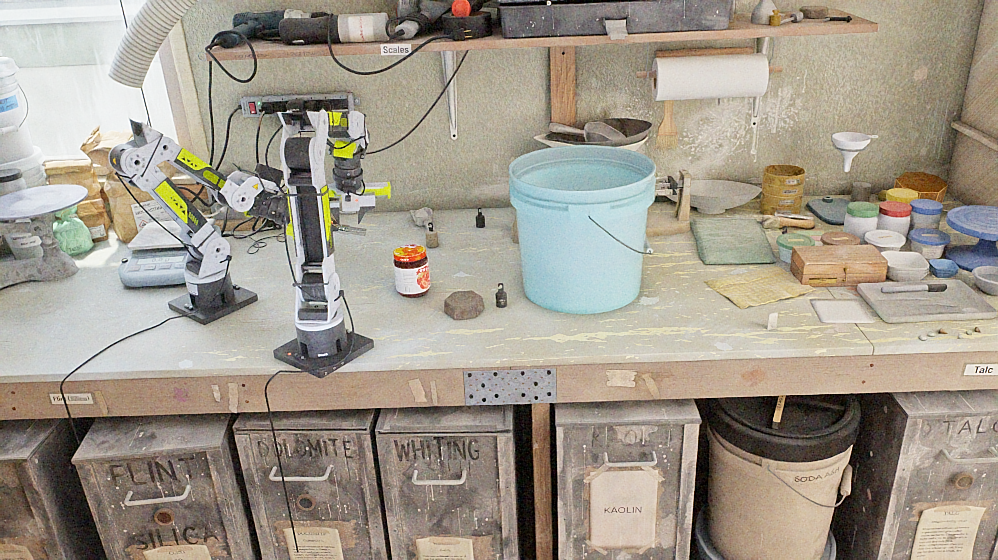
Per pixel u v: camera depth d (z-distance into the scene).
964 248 1.854
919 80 2.114
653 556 1.755
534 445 1.679
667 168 2.225
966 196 2.135
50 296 1.878
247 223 2.192
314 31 1.857
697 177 2.236
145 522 1.649
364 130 1.724
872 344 1.528
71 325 1.741
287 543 1.752
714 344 1.552
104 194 2.255
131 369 1.563
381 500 1.698
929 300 1.671
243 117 2.174
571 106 2.133
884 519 1.692
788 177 2.054
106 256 2.081
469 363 1.543
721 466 1.722
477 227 2.143
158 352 1.618
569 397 1.580
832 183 2.240
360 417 1.632
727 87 1.879
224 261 1.749
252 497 1.692
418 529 1.701
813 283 1.743
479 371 1.554
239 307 1.773
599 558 1.760
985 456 1.624
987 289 1.668
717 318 1.644
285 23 1.855
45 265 1.951
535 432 1.665
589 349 1.555
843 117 2.159
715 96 1.907
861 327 1.585
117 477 1.595
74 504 1.734
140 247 1.931
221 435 1.604
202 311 1.738
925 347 1.519
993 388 1.562
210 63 1.923
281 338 1.648
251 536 1.771
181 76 2.124
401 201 2.275
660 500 1.687
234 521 1.663
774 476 1.621
